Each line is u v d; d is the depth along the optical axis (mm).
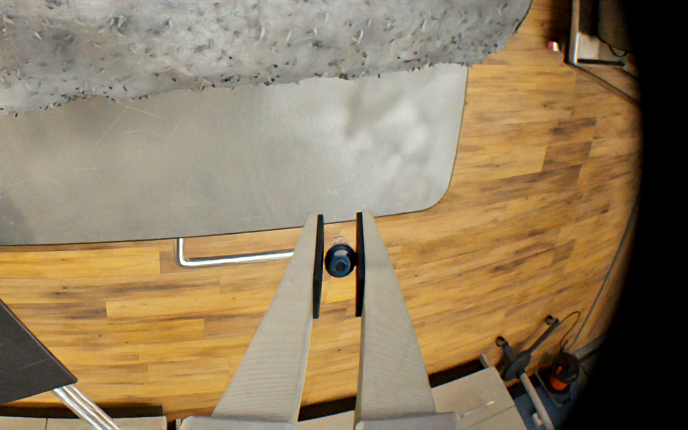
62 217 470
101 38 218
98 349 1560
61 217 470
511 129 1160
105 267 1421
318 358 1549
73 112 428
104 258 1408
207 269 1405
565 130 1134
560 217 1271
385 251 127
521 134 1162
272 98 411
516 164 1204
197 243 1371
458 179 1242
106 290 1455
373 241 133
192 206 457
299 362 104
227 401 100
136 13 207
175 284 1432
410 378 85
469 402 1349
